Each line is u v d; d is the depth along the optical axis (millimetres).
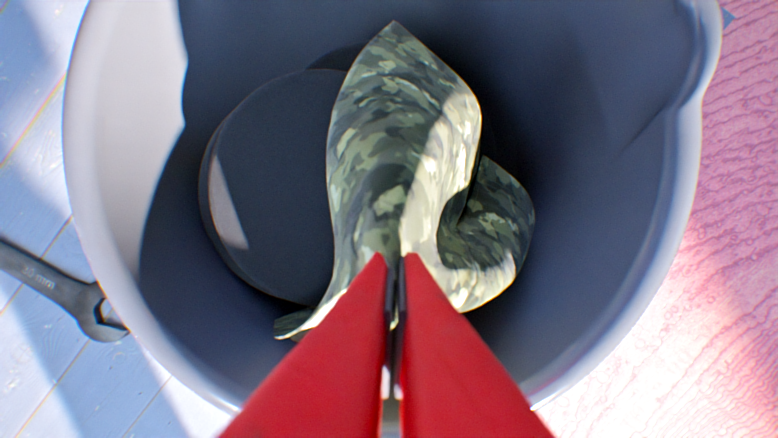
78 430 521
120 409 515
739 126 453
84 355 516
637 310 230
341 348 61
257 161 279
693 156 225
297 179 278
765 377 462
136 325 251
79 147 250
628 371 472
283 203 281
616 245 255
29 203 513
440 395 51
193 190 333
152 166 297
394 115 178
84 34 246
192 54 310
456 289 171
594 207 292
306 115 272
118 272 253
